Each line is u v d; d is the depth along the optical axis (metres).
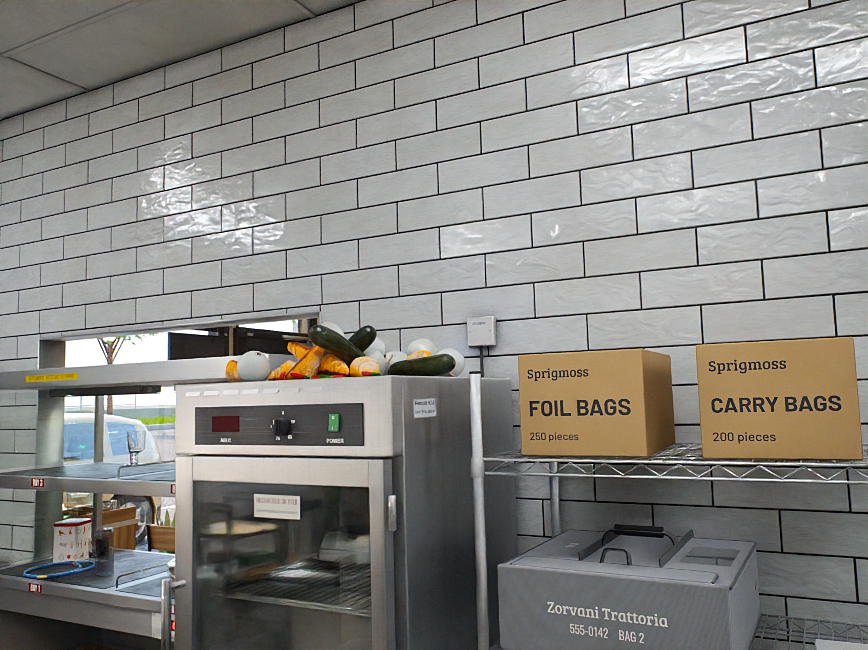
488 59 2.221
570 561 1.526
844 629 1.682
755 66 1.860
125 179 2.956
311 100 2.535
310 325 6.380
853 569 1.683
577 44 2.090
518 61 2.173
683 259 1.909
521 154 2.147
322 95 2.512
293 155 2.553
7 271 3.284
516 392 2.100
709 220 1.886
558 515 1.959
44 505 3.105
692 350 1.882
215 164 2.726
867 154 1.729
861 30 1.753
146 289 2.852
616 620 1.400
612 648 1.400
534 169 2.124
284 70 2.601
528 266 2.111
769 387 1.351
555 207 2.086
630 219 1.982
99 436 3.321
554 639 1.457
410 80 2.347
